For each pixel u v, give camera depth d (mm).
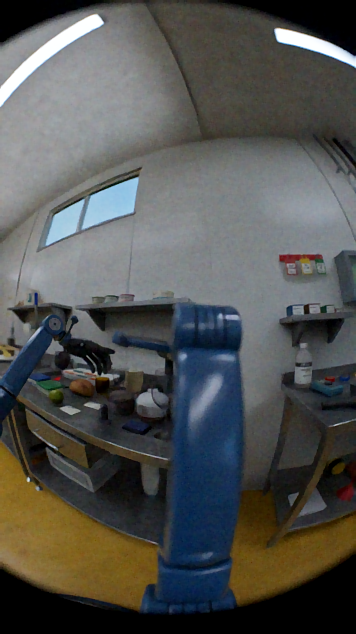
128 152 1487
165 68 491
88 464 387
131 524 368
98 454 448
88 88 596
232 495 88
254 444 804
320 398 471
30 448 761
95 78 505
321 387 525
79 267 1508
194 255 1147
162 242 1246
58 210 2006
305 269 851
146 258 1268
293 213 945
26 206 2046
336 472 360
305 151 928
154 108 937
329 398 442
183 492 94
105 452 484
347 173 741
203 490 94
